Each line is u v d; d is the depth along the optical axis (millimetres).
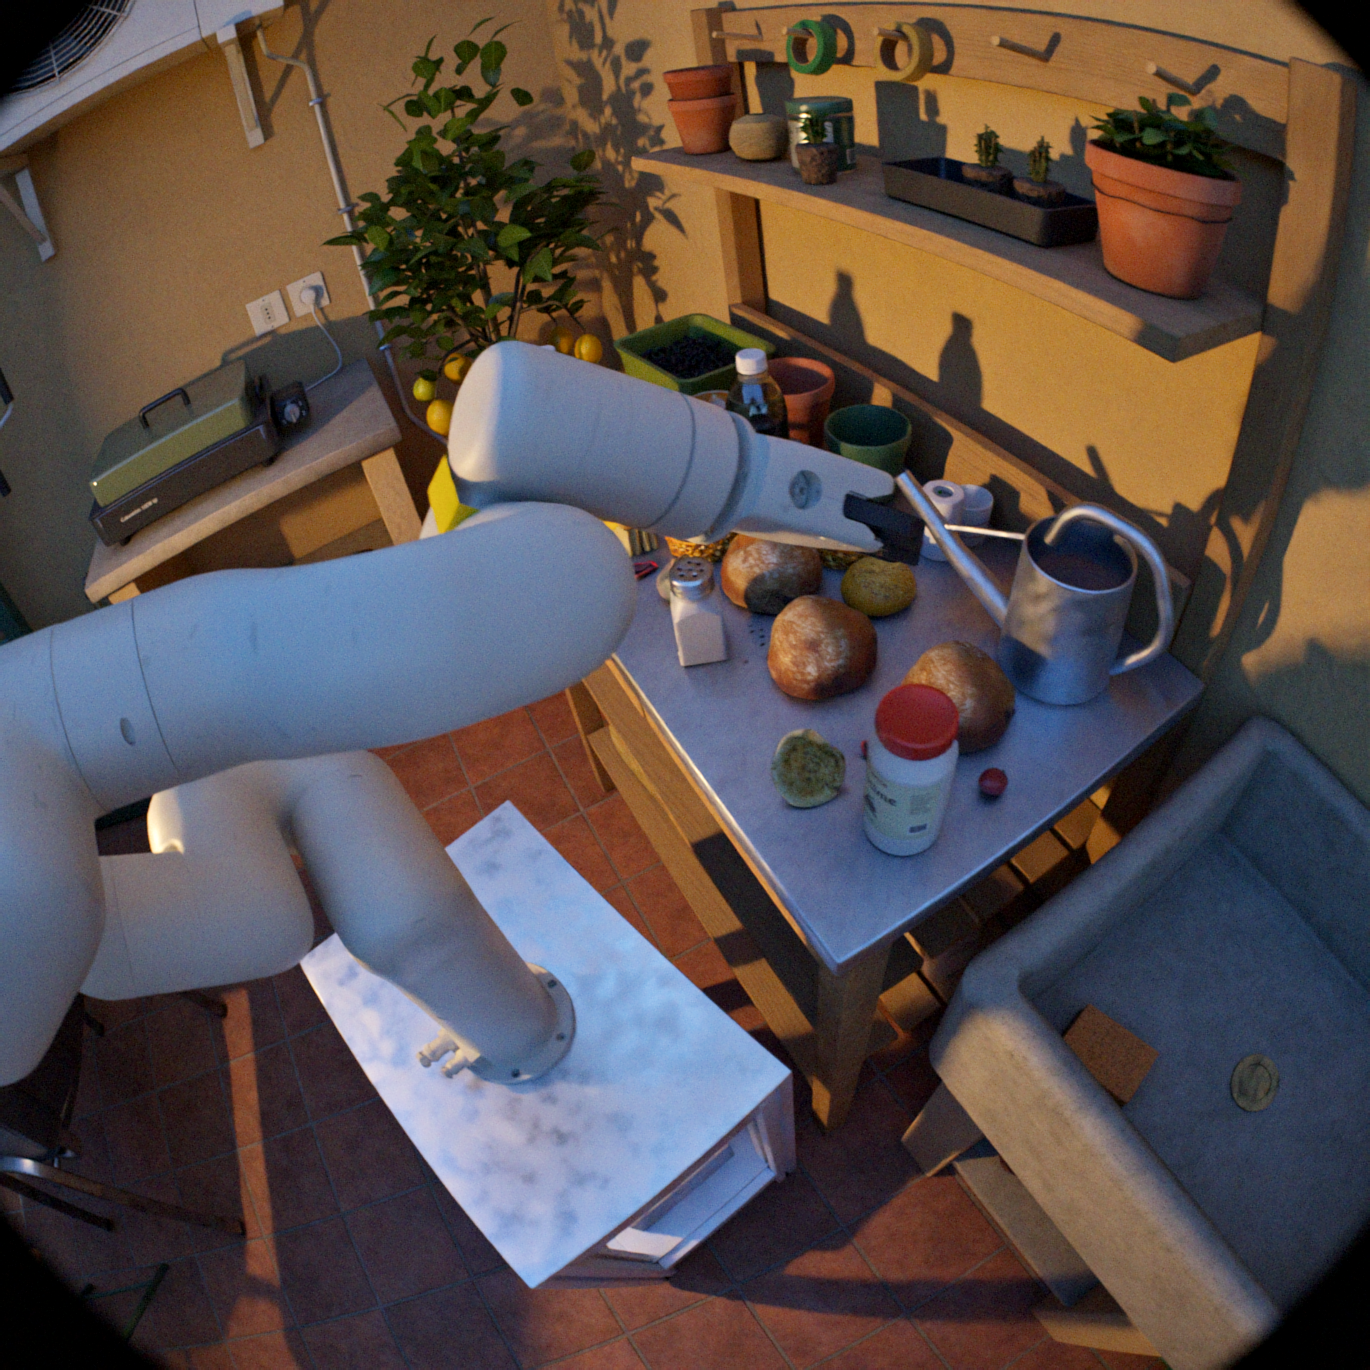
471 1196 560
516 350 337
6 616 1276
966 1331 849
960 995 533
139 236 1167
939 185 568
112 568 1182
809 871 592
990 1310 868
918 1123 974
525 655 300
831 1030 740
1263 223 428
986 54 547
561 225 1273
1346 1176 411
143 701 253
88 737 240
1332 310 410
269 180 1260
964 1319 866
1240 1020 566
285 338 1500
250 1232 1033
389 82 1252
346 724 279
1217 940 630
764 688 726
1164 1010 597
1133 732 631
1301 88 294
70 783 234
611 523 432
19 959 192
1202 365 562
